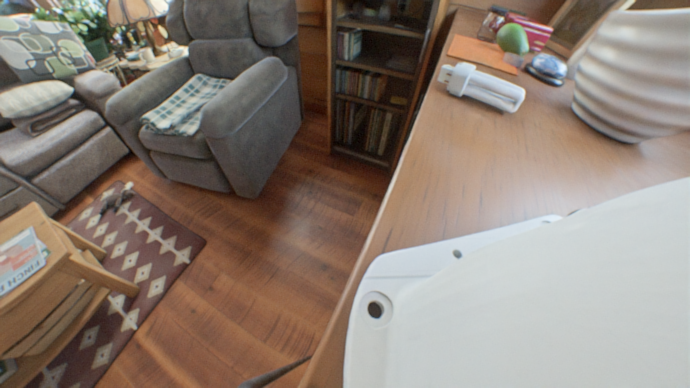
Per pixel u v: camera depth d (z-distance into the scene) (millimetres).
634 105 169
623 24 161
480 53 371
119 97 908
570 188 155
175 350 789
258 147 1100
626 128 188
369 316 94
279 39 1080
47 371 678
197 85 1111
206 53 1110
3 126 1113
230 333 848
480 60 341
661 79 149
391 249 123
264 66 1038
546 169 169
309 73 1641
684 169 179
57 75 1058
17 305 497
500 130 204
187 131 908
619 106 180
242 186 1111
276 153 1328
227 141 872
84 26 1333
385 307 96
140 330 823
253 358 794
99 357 728
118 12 1059
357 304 96
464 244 114
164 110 956
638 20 152
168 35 1944
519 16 453
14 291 481
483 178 160
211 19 993
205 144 951
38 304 540
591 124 221
